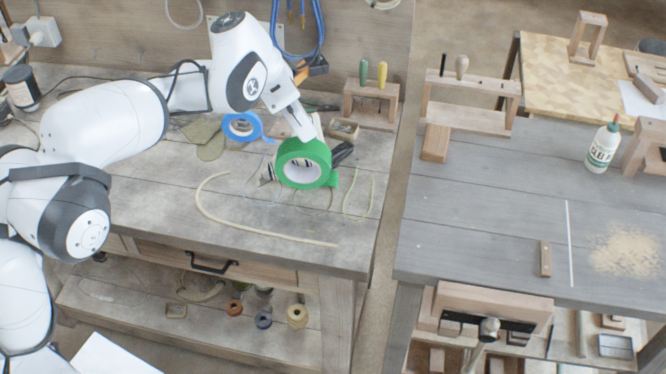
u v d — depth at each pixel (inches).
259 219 47.21
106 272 74.67
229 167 51.39
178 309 69.49
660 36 127.05
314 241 45.16
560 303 41.91
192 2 53.21
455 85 50.80
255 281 52.22
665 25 130.87
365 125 54.07
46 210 24.16
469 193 48.57
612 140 46.55
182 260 52.44
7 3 58.12
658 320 40.67
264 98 39.34
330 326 55.42
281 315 69.94
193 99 37.03
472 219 46.63
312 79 57.43
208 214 47.31
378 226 47.71
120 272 74.65
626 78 59.86
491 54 120.20
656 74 60.33
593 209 46.97
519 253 44.14
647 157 47.26
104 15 56.78
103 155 27.06
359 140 53.38
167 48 58.56
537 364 66.53
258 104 57.16
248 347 67.03
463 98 109.86
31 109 58.02
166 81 36.12
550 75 60.05
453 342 54.18
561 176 49.69
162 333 69.04
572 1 137.41
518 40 65.51
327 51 54.25
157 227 46.86
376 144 52.96
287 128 54.02
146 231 46.75
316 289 50.64
